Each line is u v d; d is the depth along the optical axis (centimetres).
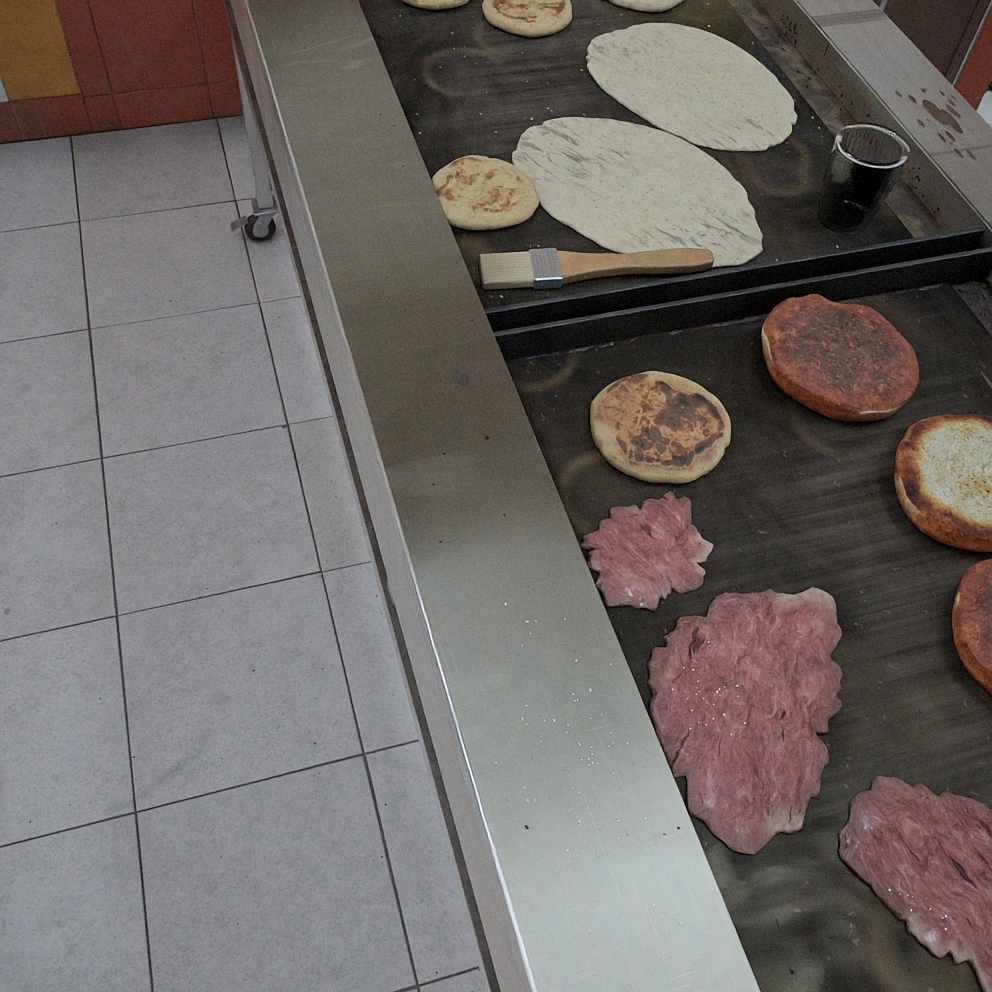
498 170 91.9
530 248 88.2
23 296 205.3
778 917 56.7
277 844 145.0
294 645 163.4
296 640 163.9
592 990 50.8
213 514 177.2
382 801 149.4
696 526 72.0
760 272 84.6
